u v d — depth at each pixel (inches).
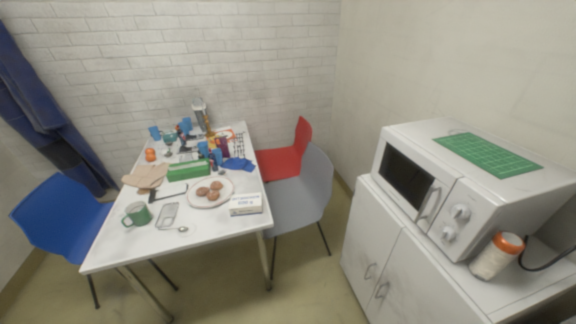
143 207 36.74
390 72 50.74
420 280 29.32
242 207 38.47
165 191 45.31
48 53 51.96
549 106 26.35
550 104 26.23
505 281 24.70
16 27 48.12
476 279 24.91
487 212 21.18
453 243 25.51
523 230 26.81
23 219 38.57
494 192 21.54
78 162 63.33
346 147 78.47
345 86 71.39
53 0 47.53
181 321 50.53
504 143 29.40
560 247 27.72
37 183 66.66
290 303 53.42
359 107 65.76
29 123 54.43
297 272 59.77
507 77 29.77
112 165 71.21
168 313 48.88
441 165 25.51
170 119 68.62
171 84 63.29
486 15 30.79
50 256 64.49
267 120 78.80
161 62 59.62
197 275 59.36
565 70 24.58
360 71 61.95
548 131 26.83
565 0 23.66
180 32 57.21
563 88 24.98
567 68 24.41
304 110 81.04
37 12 47.81
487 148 28.14
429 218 28.30
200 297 54.76
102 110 61.77
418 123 34.90
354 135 71.57
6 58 45.42
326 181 51.40
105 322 50.52
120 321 50.66
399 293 34.53
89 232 49.50
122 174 73.90
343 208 79.02
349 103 70.92
